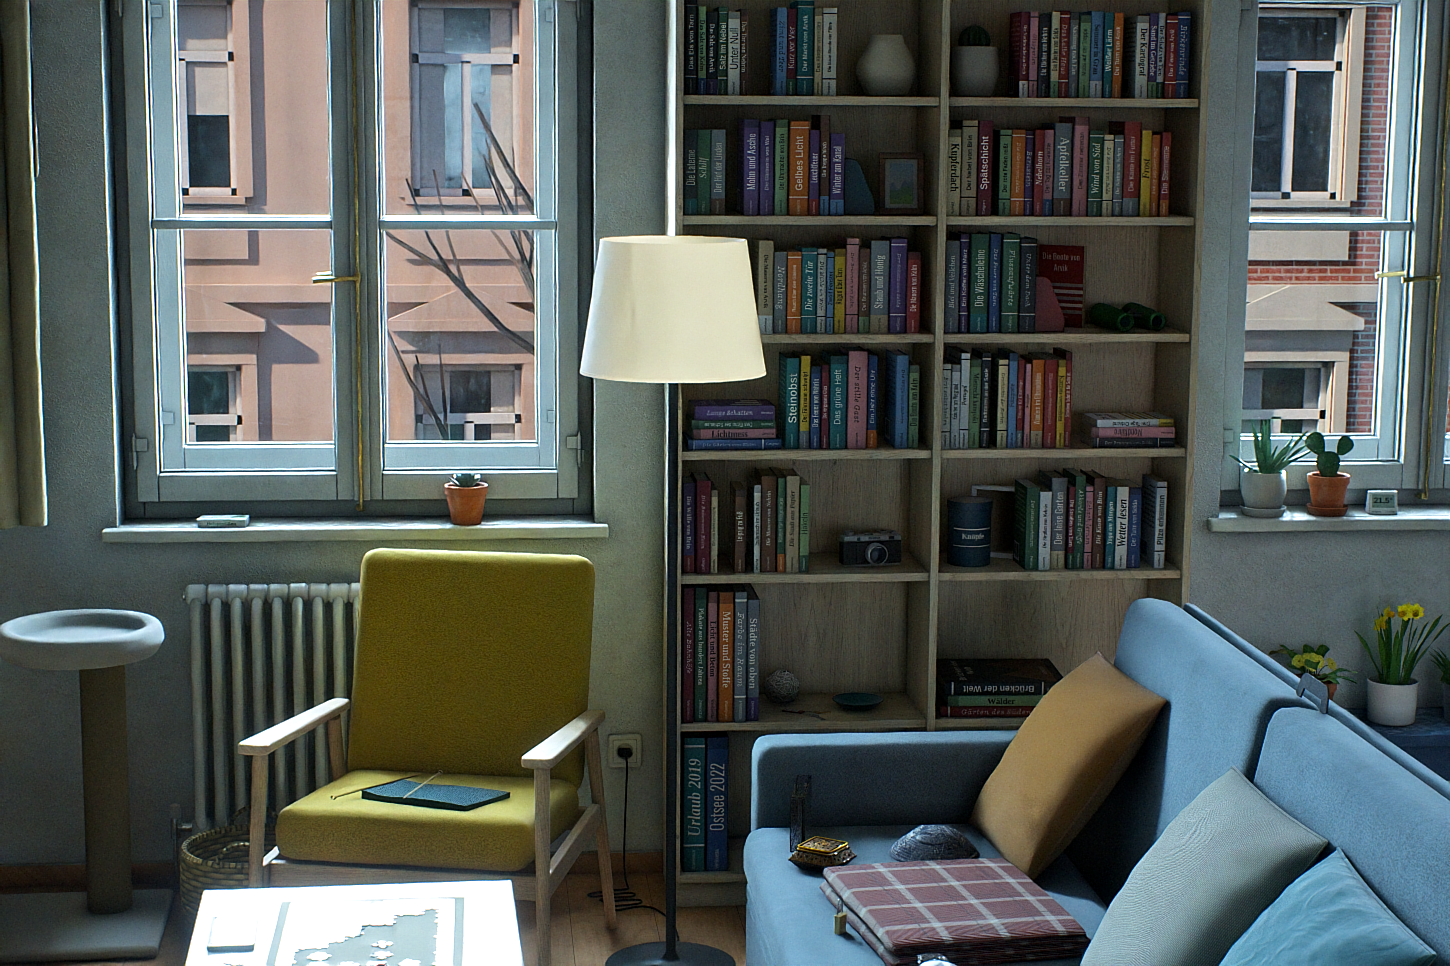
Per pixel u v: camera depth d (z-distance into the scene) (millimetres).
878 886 4152
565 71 5541
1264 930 3320
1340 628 5849
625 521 5641
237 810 5533
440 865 4723
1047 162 5332
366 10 5477
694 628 5407
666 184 5457
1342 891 3272
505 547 5624
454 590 5239
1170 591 5561
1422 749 5657
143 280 5525
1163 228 5594
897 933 3921
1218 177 5645
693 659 5410
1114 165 5337
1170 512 5555
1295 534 5800
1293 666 5762
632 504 5636
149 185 5497
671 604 4986
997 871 4252
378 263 5571
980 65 5306
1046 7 5514
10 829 5618
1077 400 5667
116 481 5524
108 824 5319
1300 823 3573
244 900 4239
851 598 5690
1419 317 5866
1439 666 5755
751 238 5534
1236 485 5889
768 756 4702
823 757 4709
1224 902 3524
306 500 5643
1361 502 5964
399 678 5228
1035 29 5281
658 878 5722
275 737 4781
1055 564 5479
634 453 5617
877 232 5559
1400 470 5923
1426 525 5786
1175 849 3700
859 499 5655
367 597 5267
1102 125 5569
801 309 5325
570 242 5603
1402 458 5924
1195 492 5760
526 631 5203
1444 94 5773
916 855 4453
